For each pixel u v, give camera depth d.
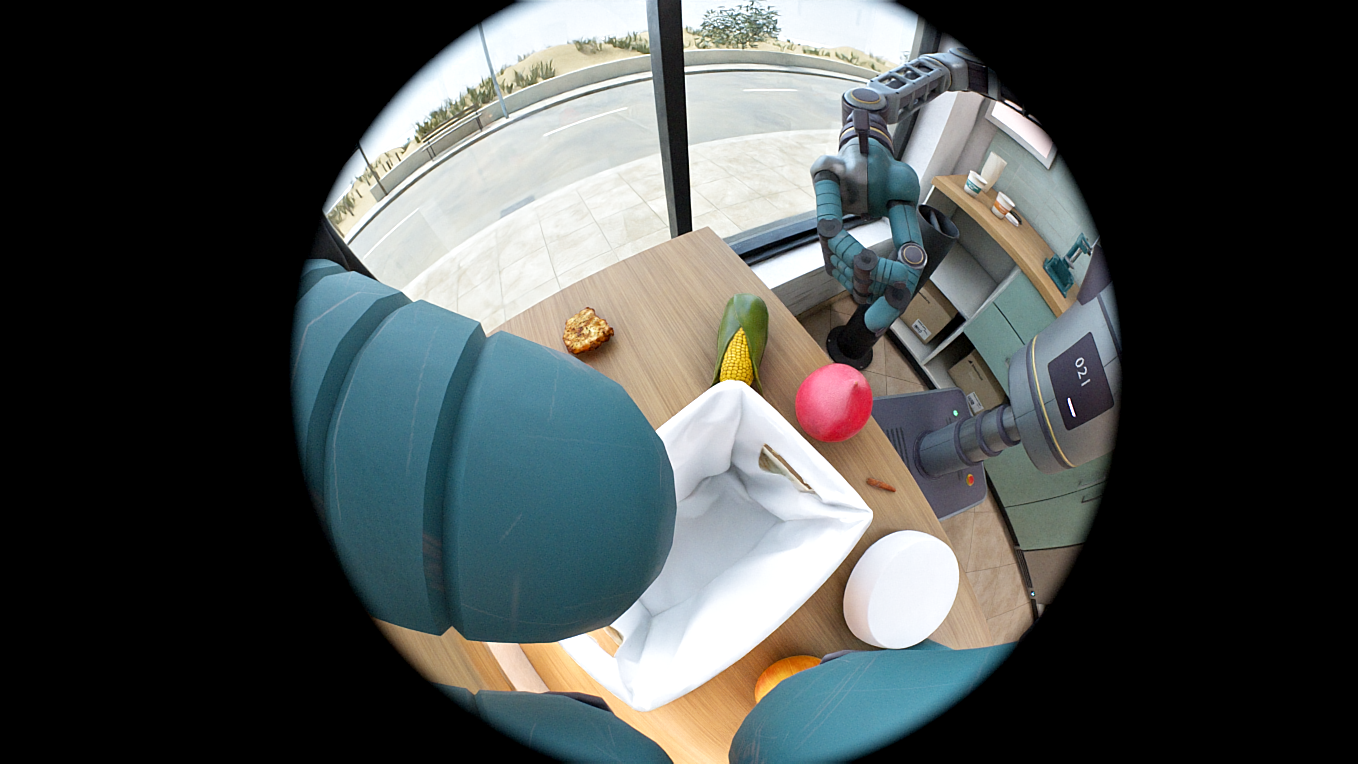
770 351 0.390
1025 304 0.612
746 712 0.187
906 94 0.256
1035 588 0.607
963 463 0.682
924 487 0.850
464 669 0.097
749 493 0.279
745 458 0.254
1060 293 0.497
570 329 0.384
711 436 0.233
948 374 1.233
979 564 0.878
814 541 0.190
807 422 0.283
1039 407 0.343
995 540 0.917
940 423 0.951
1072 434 0.254
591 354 0.391
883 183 0.264
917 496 0.299
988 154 0.696
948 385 1.207
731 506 0.295
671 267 0.457
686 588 0.253
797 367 0.379
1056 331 0.315
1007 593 0.742
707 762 0.139
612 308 0.424
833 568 0.158
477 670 0.103
